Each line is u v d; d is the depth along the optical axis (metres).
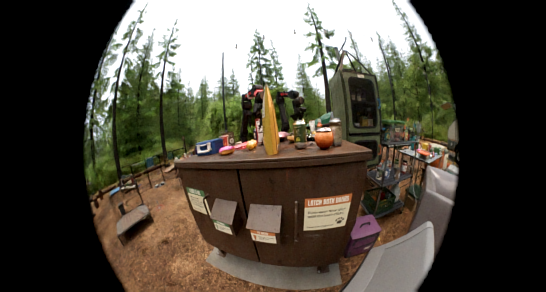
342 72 0.630
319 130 0.420
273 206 0.469
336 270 0.534
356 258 0.542
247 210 0.516
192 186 0.604
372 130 0.651
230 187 0.512
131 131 3.399
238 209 0.520
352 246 0.564
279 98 1.076
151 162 2.303
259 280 0.599
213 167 0.494
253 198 0.491
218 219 0.466
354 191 0.375
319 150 0.433
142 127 4.338
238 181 0.495
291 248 0.509
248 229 0.421
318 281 0.504
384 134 0.742
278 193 0.456
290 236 0.491
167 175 3.528
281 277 0.616
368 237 0.511
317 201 0.423
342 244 0.434
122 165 2.183
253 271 0.686
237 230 0.479
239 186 0.499
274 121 0.451
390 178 0.691
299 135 0.484
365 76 0.576
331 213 0.417
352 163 0.361
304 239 0.477
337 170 0.381
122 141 2.656
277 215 0.437
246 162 0.443
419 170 0.865
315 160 0.379
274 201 0.468
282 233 0.456
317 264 0.502
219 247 0.696
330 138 0.400
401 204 0.596
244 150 0.678
